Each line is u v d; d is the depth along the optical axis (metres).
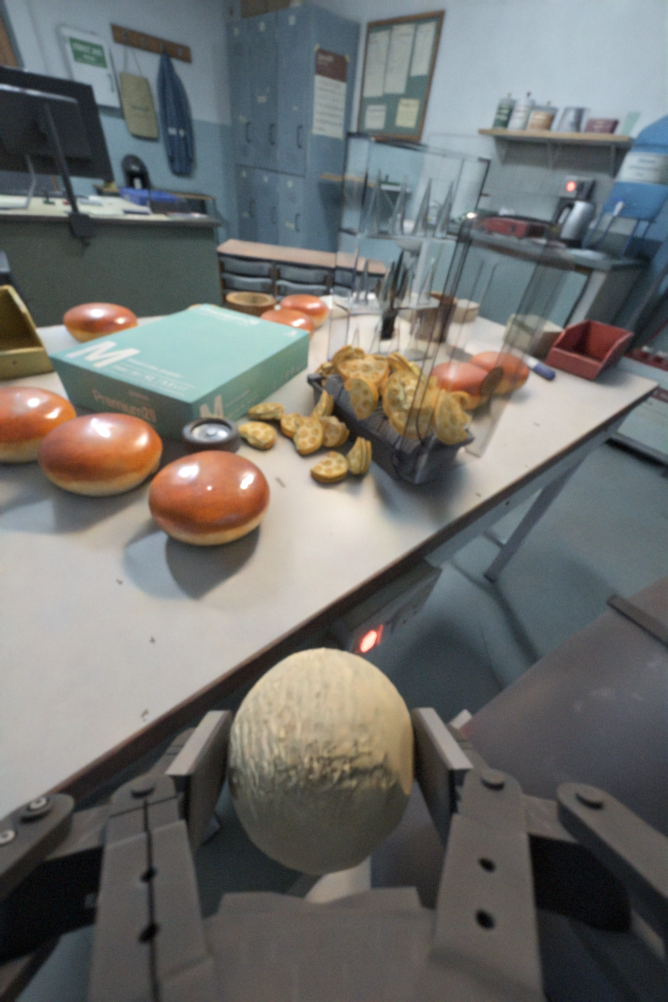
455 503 0.410
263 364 0.496
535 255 1.867
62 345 0.594
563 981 0.093
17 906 0.064
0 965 0.062
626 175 1.643
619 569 1.411
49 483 0.362
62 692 0.229
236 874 0.699
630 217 1.681
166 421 0.422
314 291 2.179
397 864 0.137
